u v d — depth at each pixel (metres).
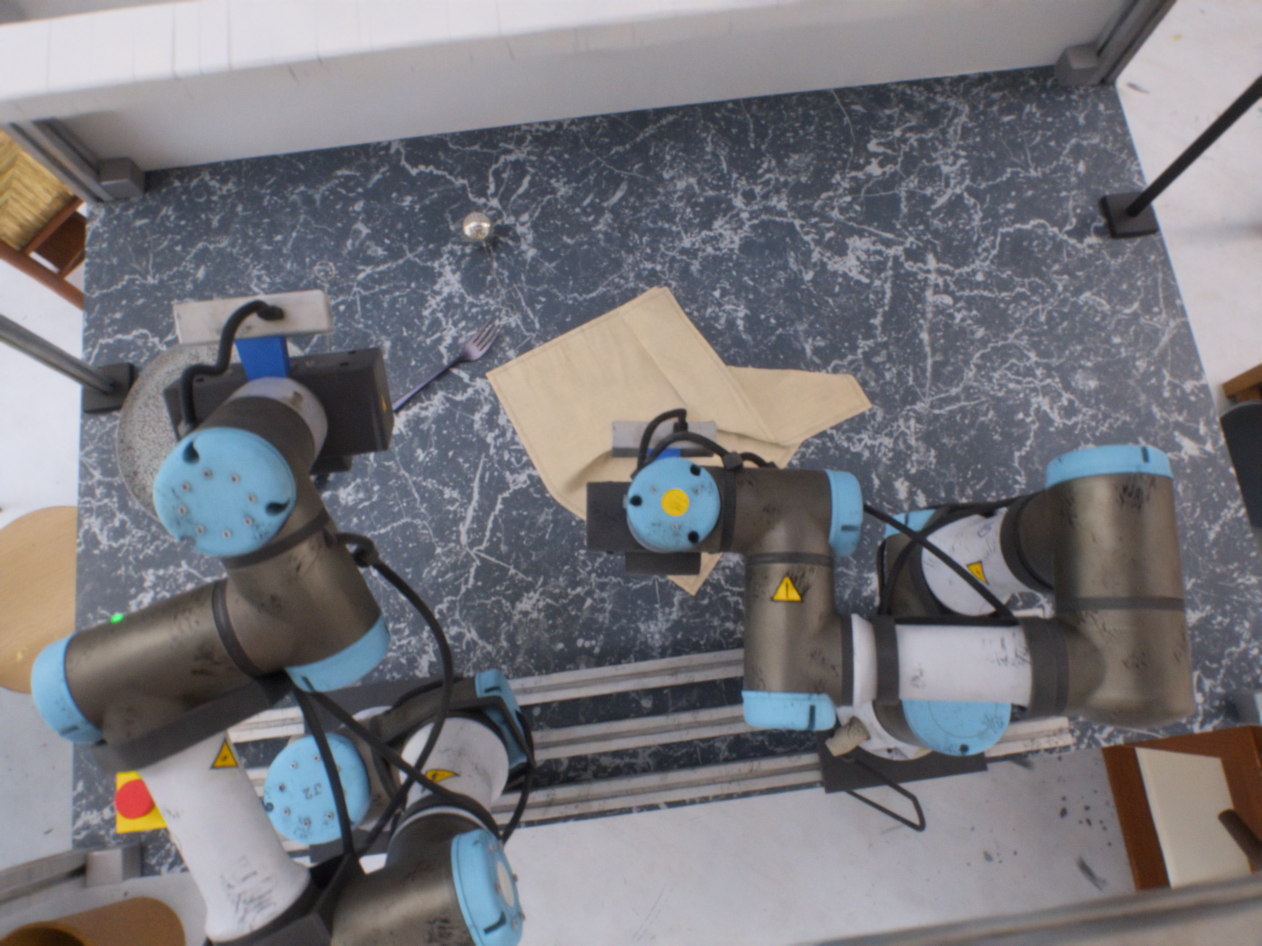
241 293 1.047
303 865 0.506
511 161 1.087
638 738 0.893
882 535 0.972
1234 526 0.971
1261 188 2.069
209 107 0.993
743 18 0.328
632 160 1.086
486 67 0.992
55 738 1.785
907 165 1.082
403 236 1.064
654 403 1.006
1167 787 1.568
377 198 1.076
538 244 1.060
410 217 1.070
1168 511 0.506
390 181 1.082
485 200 1.075
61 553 1.400
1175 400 1.007
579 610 0.954
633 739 0.892
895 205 1.069
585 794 0.881
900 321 1.033
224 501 0.396
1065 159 1.083
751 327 1.032
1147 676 0.479
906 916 1.694
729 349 1.025
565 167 1.085
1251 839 1.136
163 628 0.439
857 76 1.093
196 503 0.393
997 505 0.624
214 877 0.461
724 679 0.936
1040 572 0.568
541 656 0.943
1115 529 0.502
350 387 0.538
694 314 1.036
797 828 1.735
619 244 1.059
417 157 1.090
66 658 0.437
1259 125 2.110
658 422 0.623
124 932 1.522
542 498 0.984
